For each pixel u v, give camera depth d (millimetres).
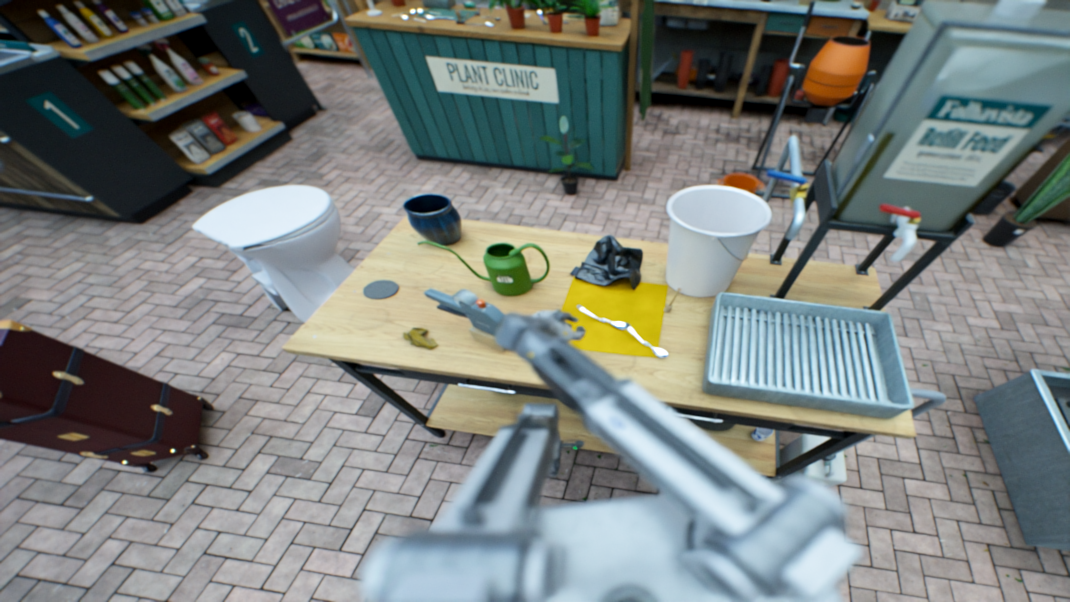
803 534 371
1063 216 2869
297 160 3099
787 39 3664
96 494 1579
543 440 582
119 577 1414
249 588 1411
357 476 1659
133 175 2447
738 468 422
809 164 3368
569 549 520
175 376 1910
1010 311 2395
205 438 1731
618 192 3007
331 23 3533
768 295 1163
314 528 1534
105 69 2363
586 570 506
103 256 2381
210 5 2636
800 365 1004
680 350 1029
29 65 1992
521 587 351
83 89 2179
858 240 2758
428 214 1112
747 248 993
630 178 3127
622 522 542
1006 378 2092
